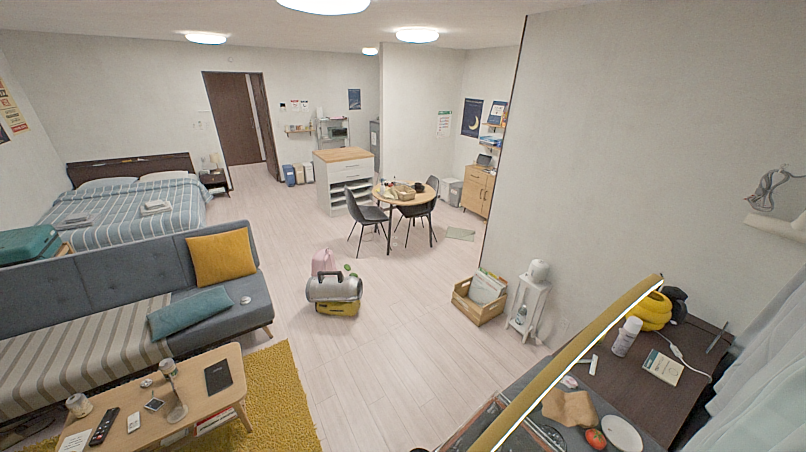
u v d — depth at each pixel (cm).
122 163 422.6
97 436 134.8
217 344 209.8
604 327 51.3
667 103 140.7
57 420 176.8
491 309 250.7
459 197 471.8
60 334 187.3
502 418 43.6
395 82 383.8
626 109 155.0
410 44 374.0
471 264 335.9
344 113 583.0
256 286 234.5
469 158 467.3
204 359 174.7
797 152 112.1
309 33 300.3
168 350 187.9
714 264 139.4
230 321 204.9
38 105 363.8
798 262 117.9
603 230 178.7
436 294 287.9
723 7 119.5
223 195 506.7
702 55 127.4
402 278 309.5
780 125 114.1
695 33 127.7
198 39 316.9
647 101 146.9
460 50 419.4
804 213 110.8
